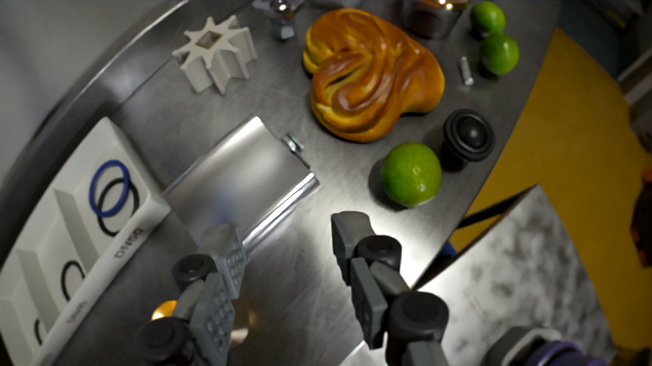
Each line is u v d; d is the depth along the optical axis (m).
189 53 0.238
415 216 0.223
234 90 0.270
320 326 0.194
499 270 0.349
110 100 0.251
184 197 0.206
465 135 0.202
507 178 1.070
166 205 0.215
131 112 0.266
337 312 0.198
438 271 0.372
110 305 0.192
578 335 0.294
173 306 0.144
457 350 0.311
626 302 0.800
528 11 0.337
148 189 0.192
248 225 0.195
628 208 0.989
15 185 0.175
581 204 1.014
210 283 0.061
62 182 0.206
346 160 0.241
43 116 0.216
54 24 0.167
